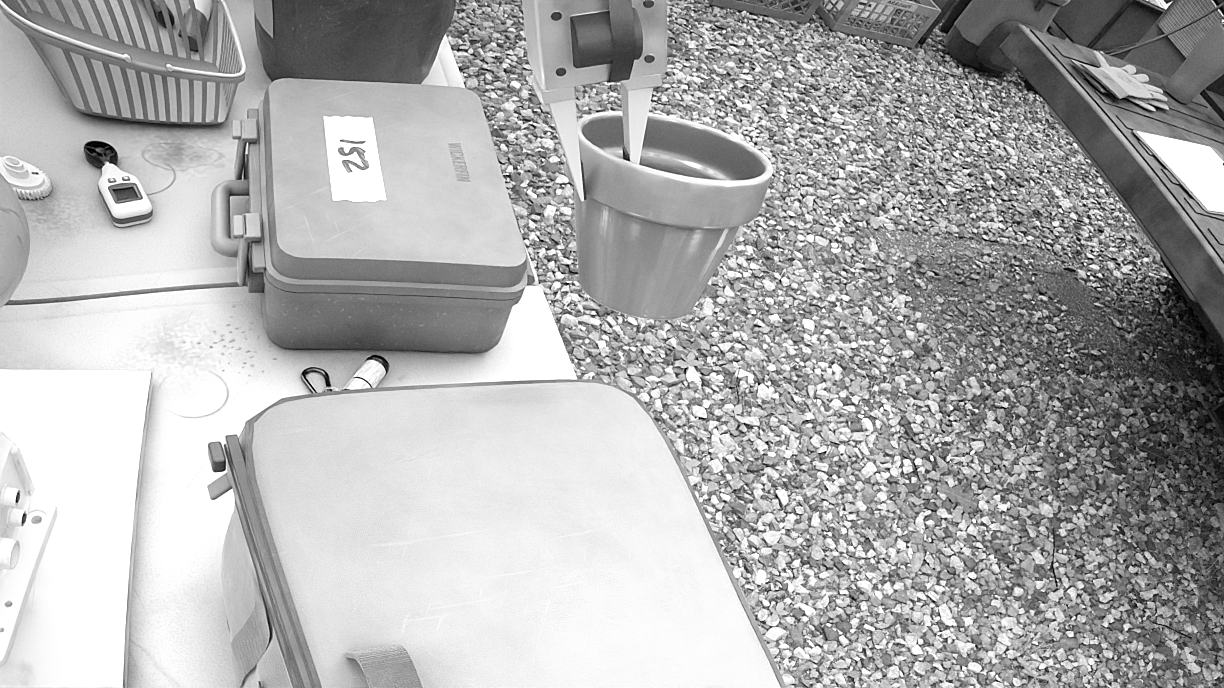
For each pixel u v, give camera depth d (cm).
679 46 260.1
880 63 304.2
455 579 57.1
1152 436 268.3
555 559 60.4
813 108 271.5
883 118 285.2
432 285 80.5
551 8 48.0
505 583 58.3
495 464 60.9
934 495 222.1
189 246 83.9
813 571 197.9
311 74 93.5
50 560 66.6
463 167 84.1
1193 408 285.2
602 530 62.6
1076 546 234.6
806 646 188.7
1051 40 171.8
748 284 226.3
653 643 60.5
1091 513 242.9
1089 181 325.4
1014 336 261.7
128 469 71.8
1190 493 264.2
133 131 86.5
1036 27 312.4
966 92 320.8
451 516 58.7
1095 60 175.7
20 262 40.3
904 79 304.9
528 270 86.3
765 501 199.4
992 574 218.1
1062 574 227.8
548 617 58.1
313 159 77.7
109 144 83.0
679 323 211.4
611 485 63.9
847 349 230.0
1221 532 263.1
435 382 88.8
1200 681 232.7
